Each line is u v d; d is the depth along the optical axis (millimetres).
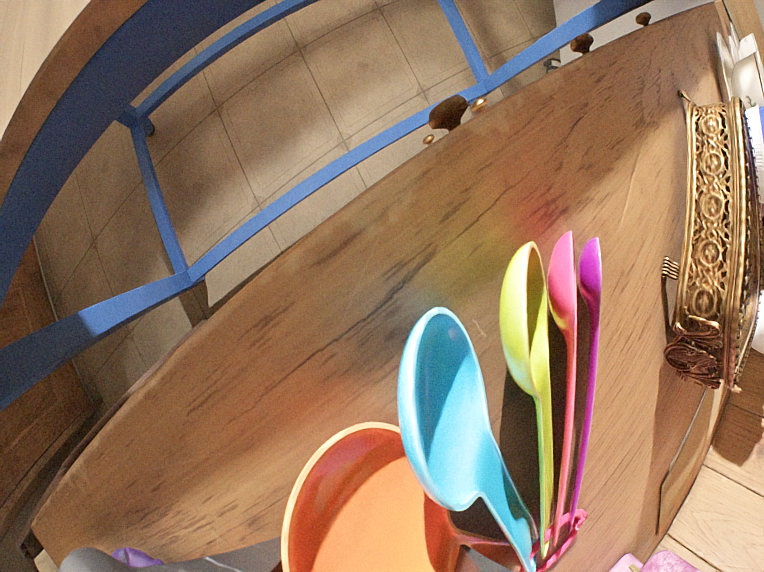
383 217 82
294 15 834
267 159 862
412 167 83
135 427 65
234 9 77
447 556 82
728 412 229
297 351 78
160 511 67
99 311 296
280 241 895
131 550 54
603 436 120
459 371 90
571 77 98
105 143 669
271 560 54
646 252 119
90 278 688
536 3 1087
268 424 77
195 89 767
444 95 1001
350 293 81
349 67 905
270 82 840
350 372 83
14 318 343
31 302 452
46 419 383
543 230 97
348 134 925
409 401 58
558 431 108
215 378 72
